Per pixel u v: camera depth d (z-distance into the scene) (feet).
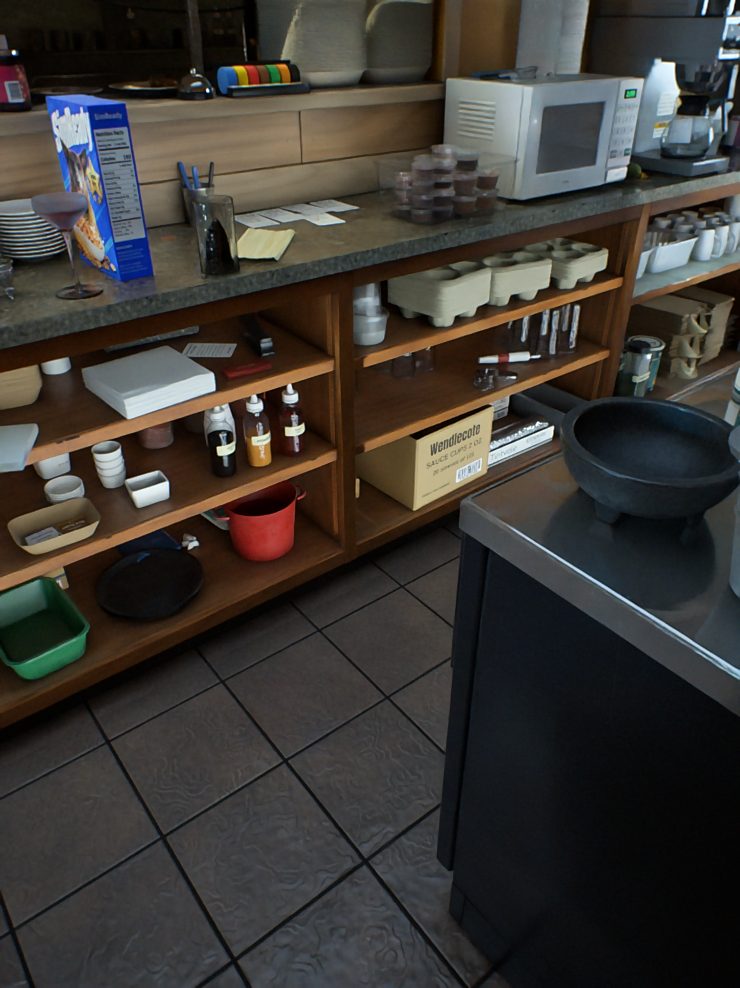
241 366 5.629
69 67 13.308
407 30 6.647
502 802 3.589
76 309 4.317
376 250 5.458
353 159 6.801
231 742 5.689
